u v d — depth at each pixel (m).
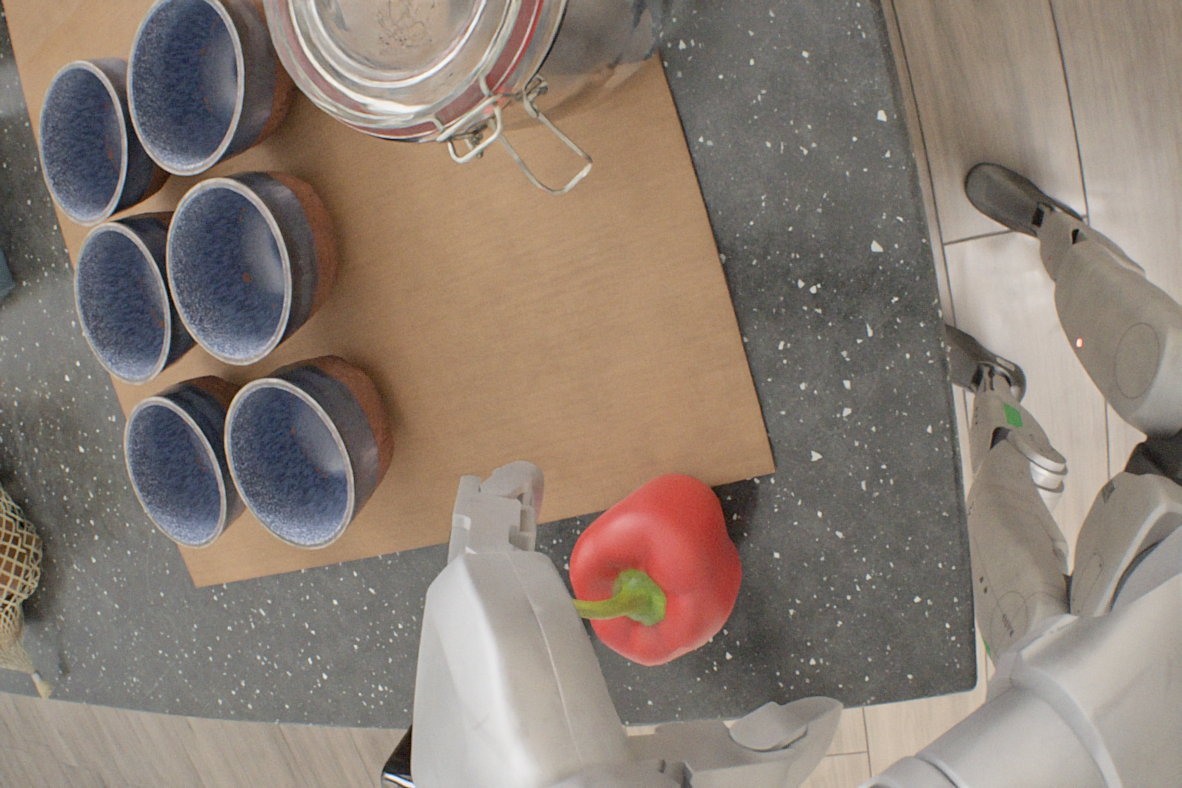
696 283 0.410
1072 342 0.670
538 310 0.441
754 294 0.407
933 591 0.426
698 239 0.403
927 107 1.148
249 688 0.634
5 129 0.536
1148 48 0.994
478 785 0.196
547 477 0.473
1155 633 0.160
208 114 0.443
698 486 0.419
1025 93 1.089
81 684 0.741
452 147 0.246
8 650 0.743
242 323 0.454
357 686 0.587
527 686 0.202
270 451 0.481
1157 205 1.064
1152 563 0.205
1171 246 1.075
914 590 0.429
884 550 0.428
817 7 0.353
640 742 0.225
